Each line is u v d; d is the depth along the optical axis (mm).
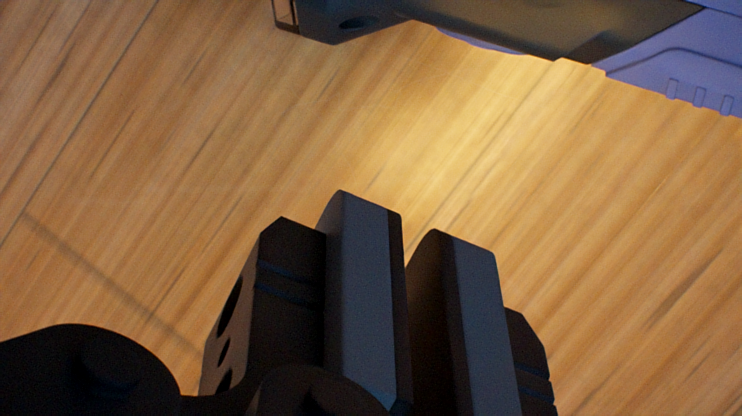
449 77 350
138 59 369
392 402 133
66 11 371
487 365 144
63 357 115
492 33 304
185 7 362
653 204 345
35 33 375
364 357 135
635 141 342
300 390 125
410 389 134
